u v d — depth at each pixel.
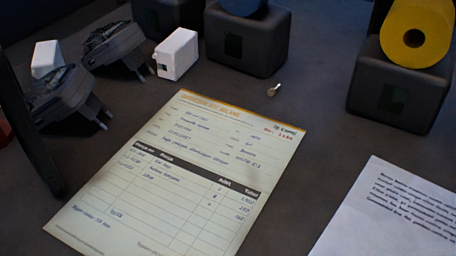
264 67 0.427
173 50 0.418
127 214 0.309
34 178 0.338
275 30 0.402
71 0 2.777
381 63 0.346
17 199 0.320
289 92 0.425
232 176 0.337
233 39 0.425
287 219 0.305
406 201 0.315
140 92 0.427
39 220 0.305
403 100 0.353
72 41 0.513
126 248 0.286
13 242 0.290
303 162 0.350
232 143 0.367
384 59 0.347
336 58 0.474
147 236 0.294
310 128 0.382
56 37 2.554
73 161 0.353
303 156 0.355
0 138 0.359
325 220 0.304
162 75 0.442
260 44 0.409
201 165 0.347
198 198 0.320
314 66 0.461
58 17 2.737
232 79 0.443
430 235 0.290
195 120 0.391
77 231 0.297
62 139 0.374
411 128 0.368
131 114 0.400
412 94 0.345
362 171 0.340
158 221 0.304
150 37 0.506
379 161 0.348
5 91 0.236
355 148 0.361
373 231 0.295
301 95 0.421
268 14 0.412
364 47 0.366
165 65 0.437
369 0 1.854
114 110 0.405
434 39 0.309
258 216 0.308
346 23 0.541
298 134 0.375
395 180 0.332
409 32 0.340
